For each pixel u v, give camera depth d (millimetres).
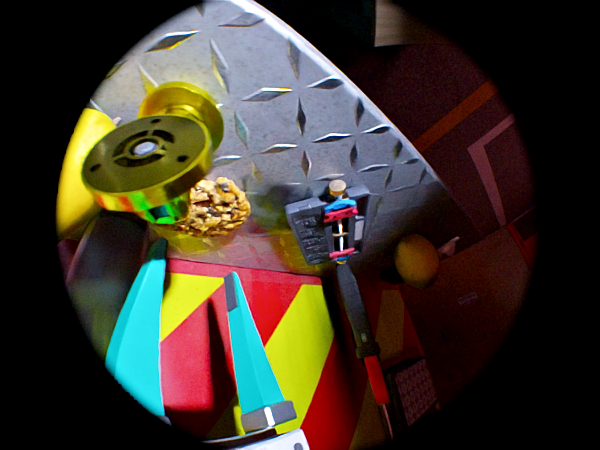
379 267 460
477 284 1865
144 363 72
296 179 191
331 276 448
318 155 173
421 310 2220
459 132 890
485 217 1781
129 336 74
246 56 106
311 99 133
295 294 368
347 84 130
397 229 317
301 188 203
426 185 236
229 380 230
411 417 319
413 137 879
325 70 120
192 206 174
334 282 455
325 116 145
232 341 141
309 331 343
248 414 107
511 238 2036
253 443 79
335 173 194
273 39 101
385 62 604
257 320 297
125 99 107
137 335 78
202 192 169
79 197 85
